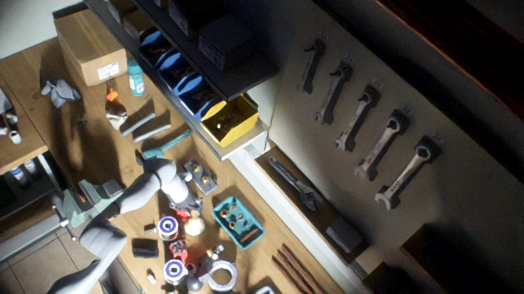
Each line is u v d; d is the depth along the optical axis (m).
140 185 1.275
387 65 0.932
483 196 0.901
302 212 1.374
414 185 1.054
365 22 0.958
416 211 1.096
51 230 2.516
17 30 2.053
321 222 1.374
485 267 0.999
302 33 1.098
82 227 2.600
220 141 1.466
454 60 0.633
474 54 0.634
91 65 1.984
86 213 1.686
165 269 1.600
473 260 1.020
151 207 1.798
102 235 1.111
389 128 0.983
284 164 1.470
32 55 2.136
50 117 1.958
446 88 0.877
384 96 0.985
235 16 1.353
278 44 1.252
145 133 1.961
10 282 2.368
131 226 1.741
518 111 0.593
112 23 1.751
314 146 1.318
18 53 2.130
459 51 0.631
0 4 1.903
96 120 1.986
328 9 1.002
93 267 1.127
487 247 0.963
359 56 0.983
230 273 1.698
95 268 1.122
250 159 1.702
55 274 2.429
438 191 0.999
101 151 1.904
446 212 1.013
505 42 0.665
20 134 1.889
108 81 2.116
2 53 2.084
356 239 1.316
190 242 1.742
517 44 0.655
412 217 1.121
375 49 0.952
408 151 1.012
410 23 0.661
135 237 1.719
